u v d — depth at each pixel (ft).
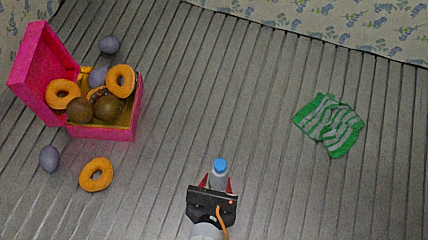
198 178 4.051
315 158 4.145
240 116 4.358
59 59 4.242
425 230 3.815
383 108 4.489
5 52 4.316
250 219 3.865
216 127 4.288
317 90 4.538
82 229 3.752
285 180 4.019
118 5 5.086
